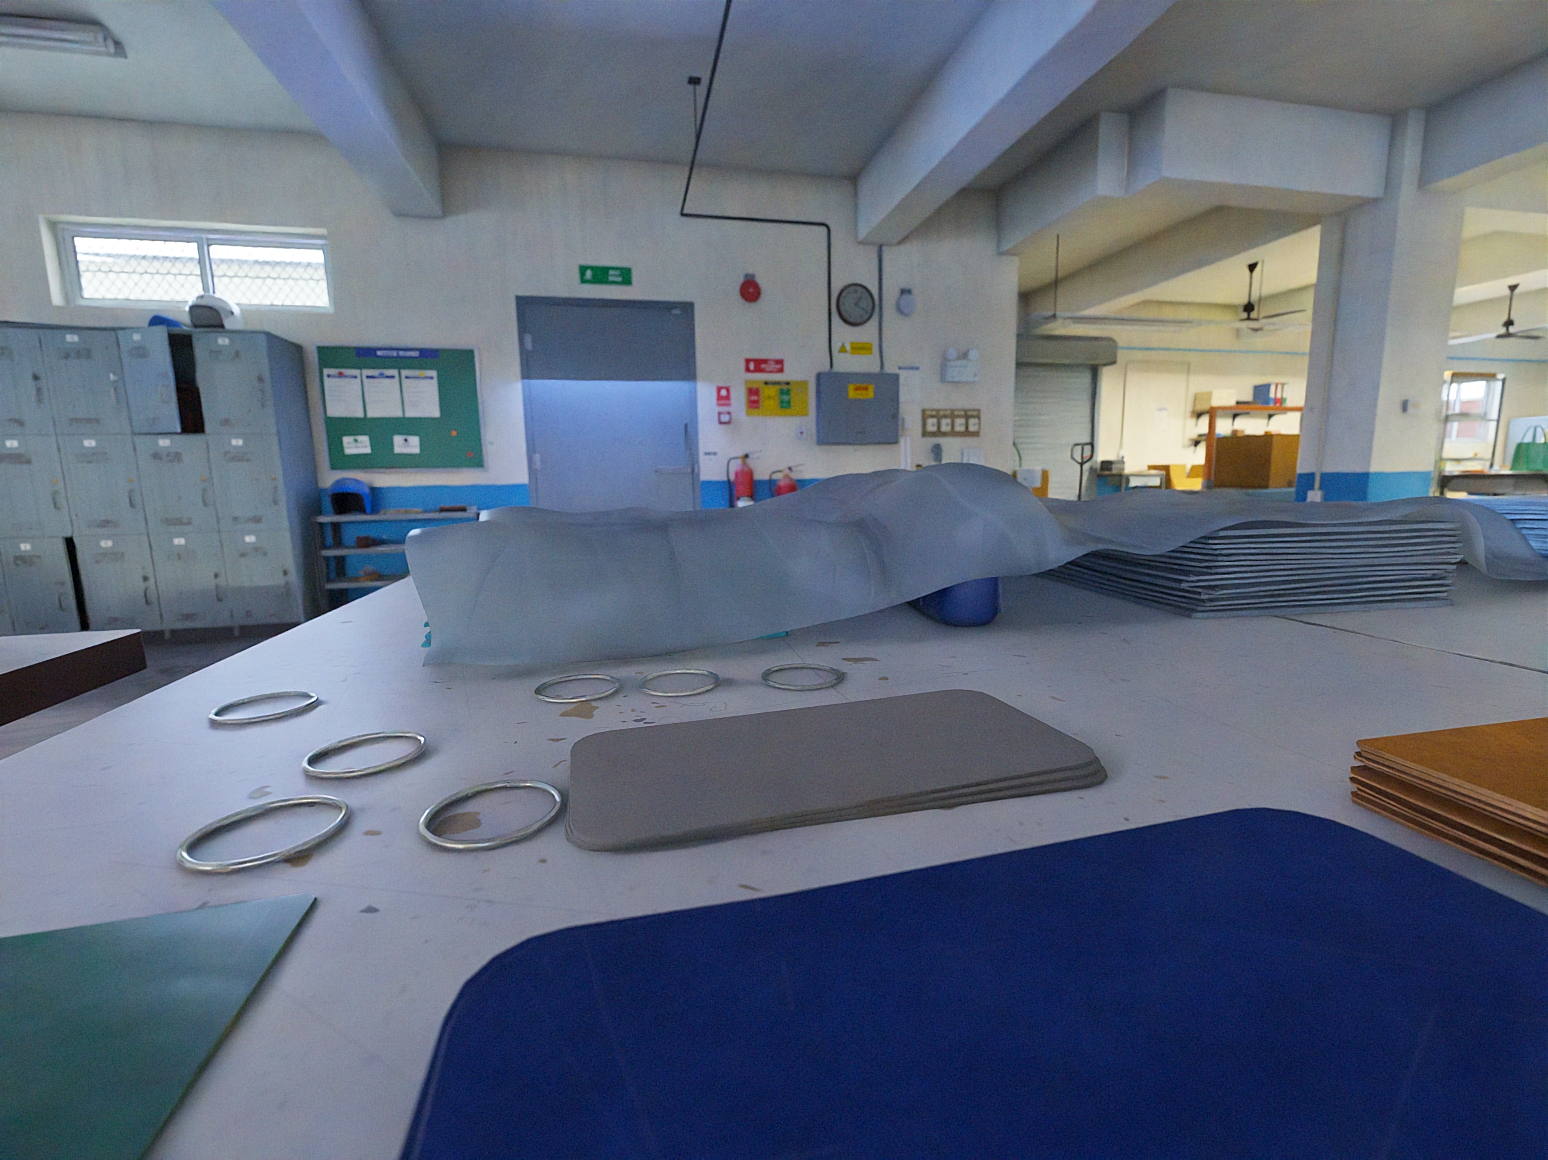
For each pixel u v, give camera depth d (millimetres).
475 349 4480
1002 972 163
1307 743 349
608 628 522
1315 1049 139
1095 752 343
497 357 4538
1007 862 209
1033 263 6938
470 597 498
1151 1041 142
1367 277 4329
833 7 3101
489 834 273
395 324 4376
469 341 4486
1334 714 390
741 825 269
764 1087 133
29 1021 178
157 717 421
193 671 3358
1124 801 291
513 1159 120
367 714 420
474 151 4334
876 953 170
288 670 524
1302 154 4039
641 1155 120
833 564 565
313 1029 176
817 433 5064
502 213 4420
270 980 194
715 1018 151
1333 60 3560
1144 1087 132
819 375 4938
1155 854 212
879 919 183
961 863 209
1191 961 165
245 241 4245
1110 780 311
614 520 960
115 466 3763
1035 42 2798
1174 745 350
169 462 3817
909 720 376
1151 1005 152
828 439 4990
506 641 493
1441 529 699
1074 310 7295
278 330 4237
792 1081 134
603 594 517
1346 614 656
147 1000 185
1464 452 9702
